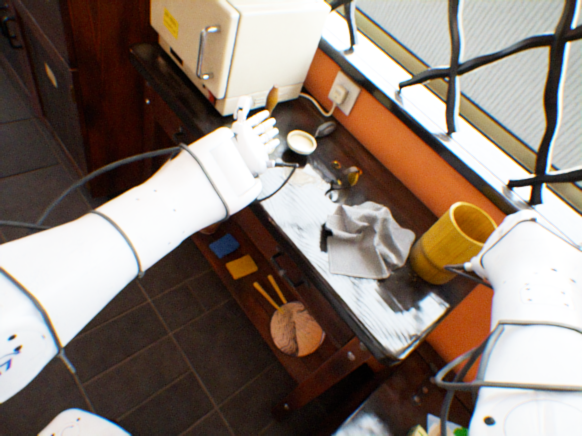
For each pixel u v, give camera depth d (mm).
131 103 1270
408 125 865
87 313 351
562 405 227
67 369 1192
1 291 293
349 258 772
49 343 321
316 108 1062
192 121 881
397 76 947
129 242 369
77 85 1109
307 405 1344
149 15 1088
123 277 372
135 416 1173
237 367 1349
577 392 231
